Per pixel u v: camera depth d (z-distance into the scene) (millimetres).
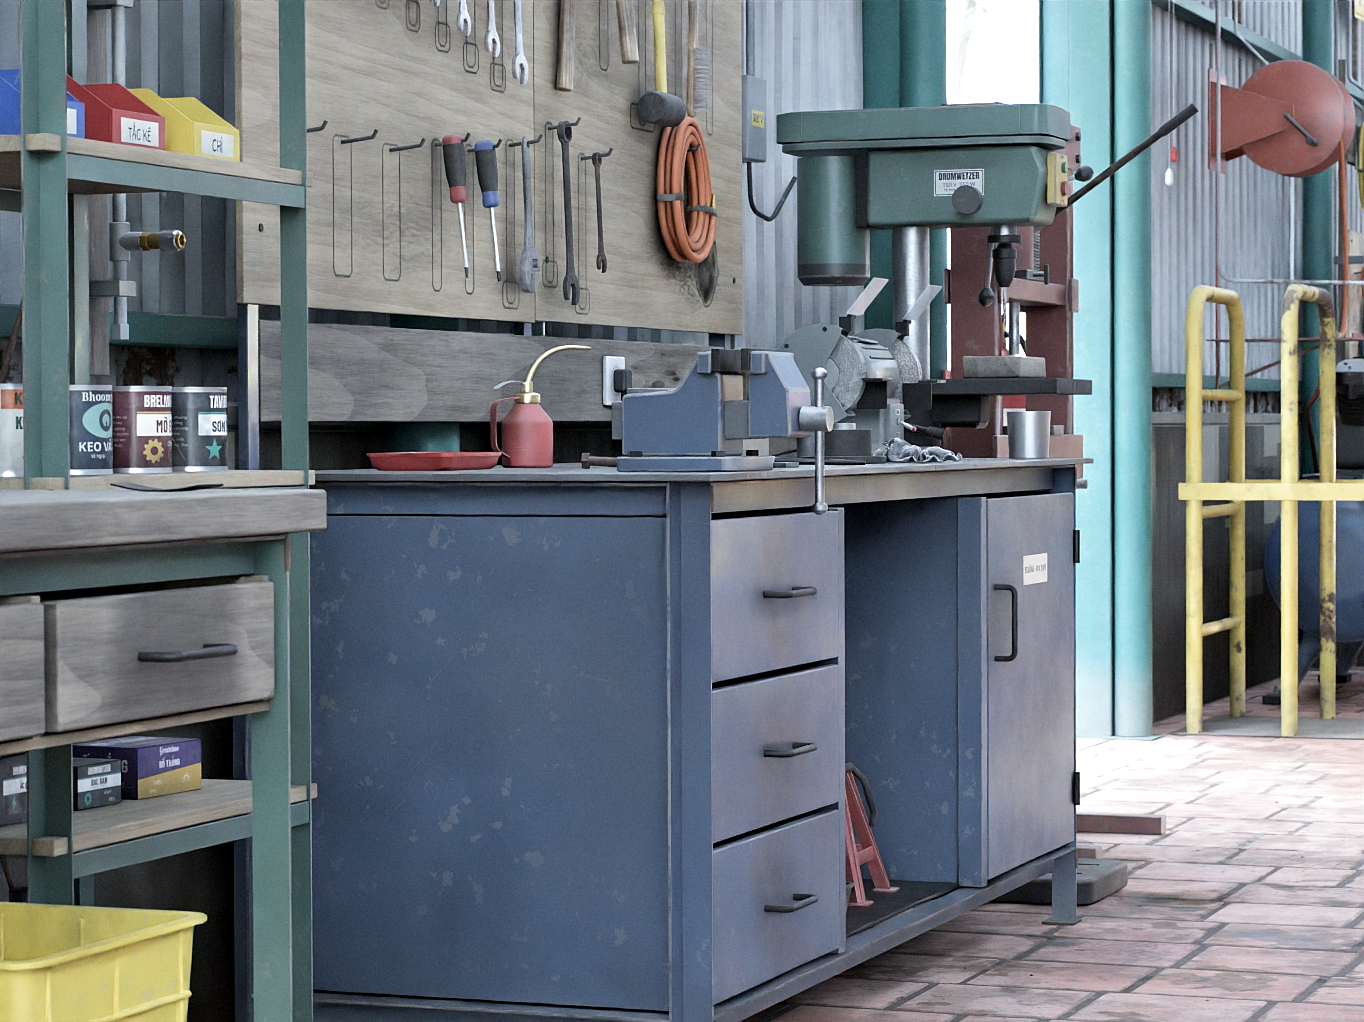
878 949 5288
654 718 4508
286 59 4140
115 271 4398
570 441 6177
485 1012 4597
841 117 6699
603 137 5863
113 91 3977
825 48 7773
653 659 4506
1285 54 12456
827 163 6751
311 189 4843
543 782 4566
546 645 4560
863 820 5601
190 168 3879
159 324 4790
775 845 4720
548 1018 4565
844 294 7904
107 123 3848
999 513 5785
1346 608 10867
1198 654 10090
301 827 4157
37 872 3631
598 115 5842
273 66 4734
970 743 5705
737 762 4575
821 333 5955
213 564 3289
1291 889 6738
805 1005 5428
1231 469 10666
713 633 4487
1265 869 7045
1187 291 11311
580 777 4547
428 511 4610
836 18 7853
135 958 3214
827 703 4929
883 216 6708
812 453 5696
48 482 3604
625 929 4529
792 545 4782
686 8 6235
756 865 4647
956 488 5678
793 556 4786
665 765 4504
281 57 4142
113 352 4824
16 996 3040
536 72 5592
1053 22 10077
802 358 5969
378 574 4645
